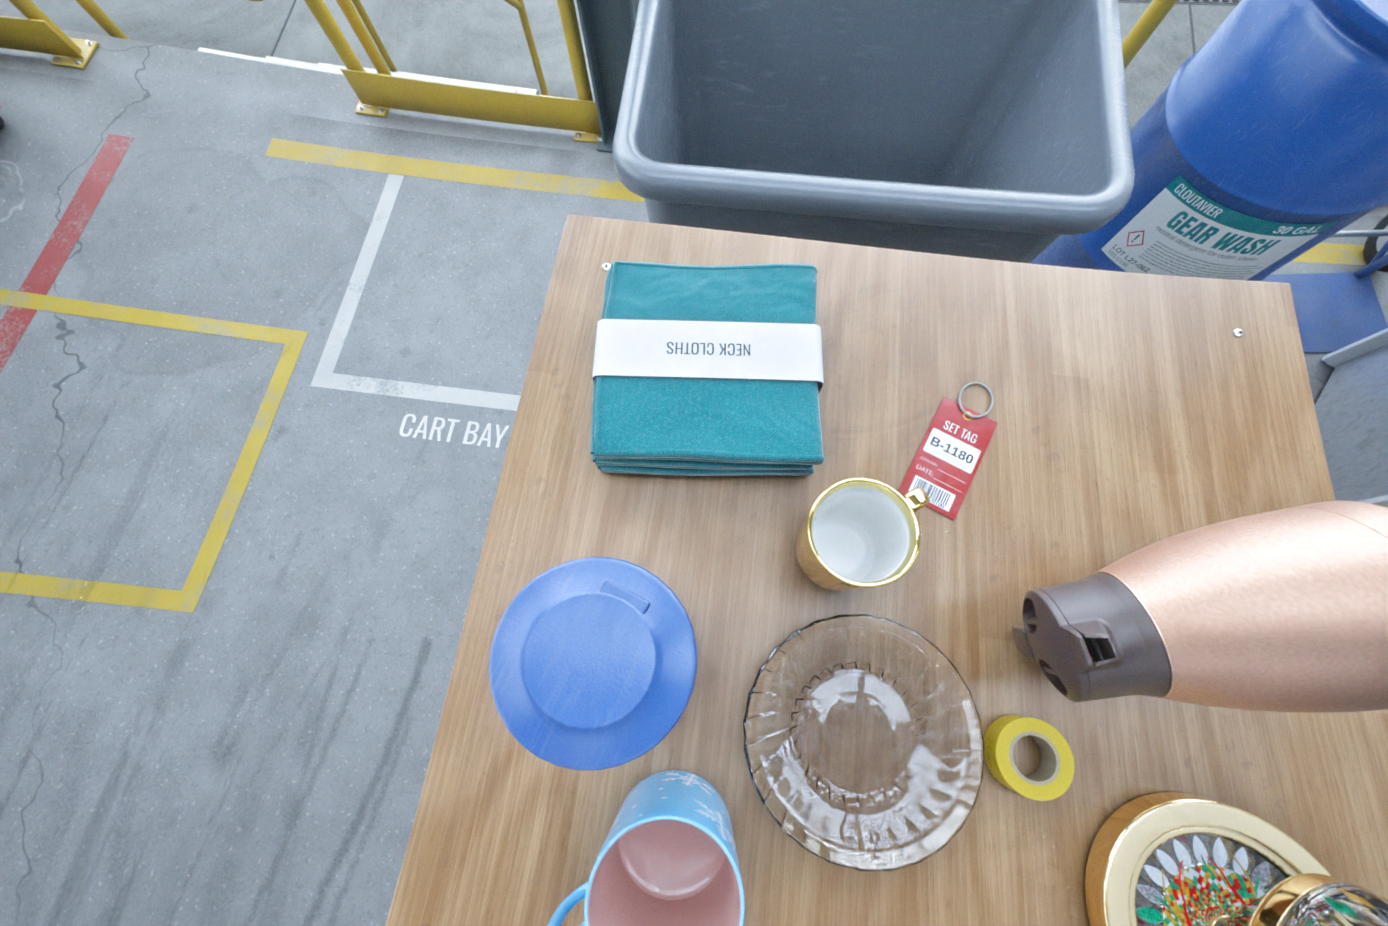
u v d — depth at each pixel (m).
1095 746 0.439
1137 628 0.342
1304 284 1.577
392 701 1.248
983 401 0.529
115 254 1.595
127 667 1.269
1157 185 1.152
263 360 1.503
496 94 1.654
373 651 1.280
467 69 3.383
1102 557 0.484
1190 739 0.442
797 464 0.475
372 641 1.287
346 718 1.237
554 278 0.567
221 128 1.734
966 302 0.562
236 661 1.273
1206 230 1.133
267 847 1.165
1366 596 0.299
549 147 1.731
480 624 0.465
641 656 0.266
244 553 1.347
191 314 1.542
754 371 0.467
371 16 3.494
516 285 1.579
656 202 0.884
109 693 1.254
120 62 1.801
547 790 0.428
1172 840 0.408
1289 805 0.430
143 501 1.384
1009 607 0.471
